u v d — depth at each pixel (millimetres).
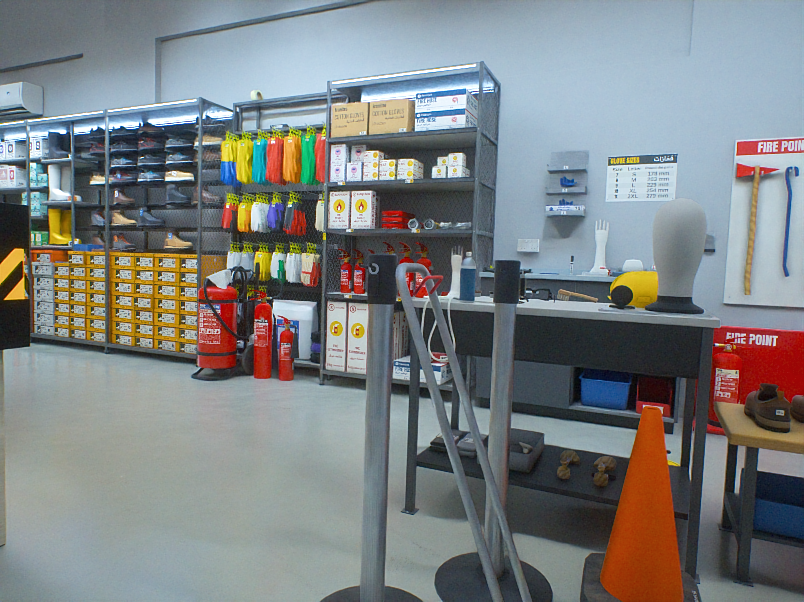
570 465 2051
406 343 4140
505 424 1514
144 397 3556
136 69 5385
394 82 3855
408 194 4234
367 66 4407
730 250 3340
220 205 4870
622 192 3590
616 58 3637
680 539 1896
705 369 1602
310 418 3209
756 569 1718
